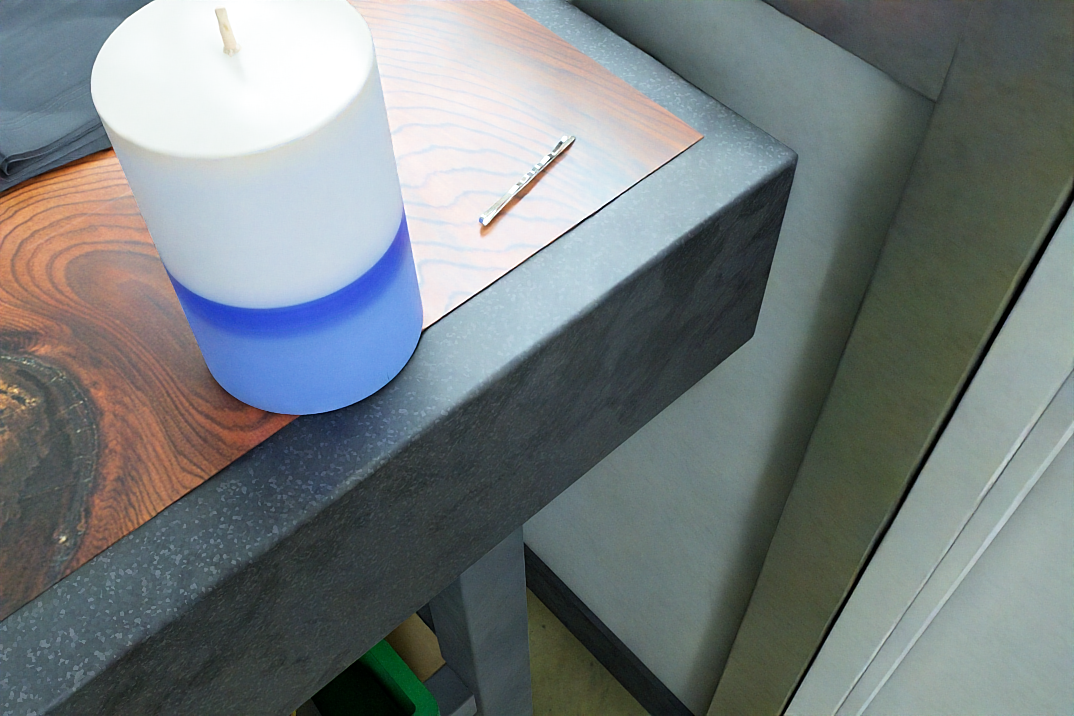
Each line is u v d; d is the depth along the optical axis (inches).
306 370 12.87
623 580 39.57
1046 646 23.26
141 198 11.10
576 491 38.03
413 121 16.81
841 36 16.33
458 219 15.57
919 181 16.47
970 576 23.94
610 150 16.37
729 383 25.77
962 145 15.45
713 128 16.67
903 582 23.36
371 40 11.03
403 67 17.57
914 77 15.72
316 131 10.30
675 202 15.76
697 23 19.44
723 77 19.73
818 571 26.03
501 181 16.01
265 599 13.36
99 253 15.29
